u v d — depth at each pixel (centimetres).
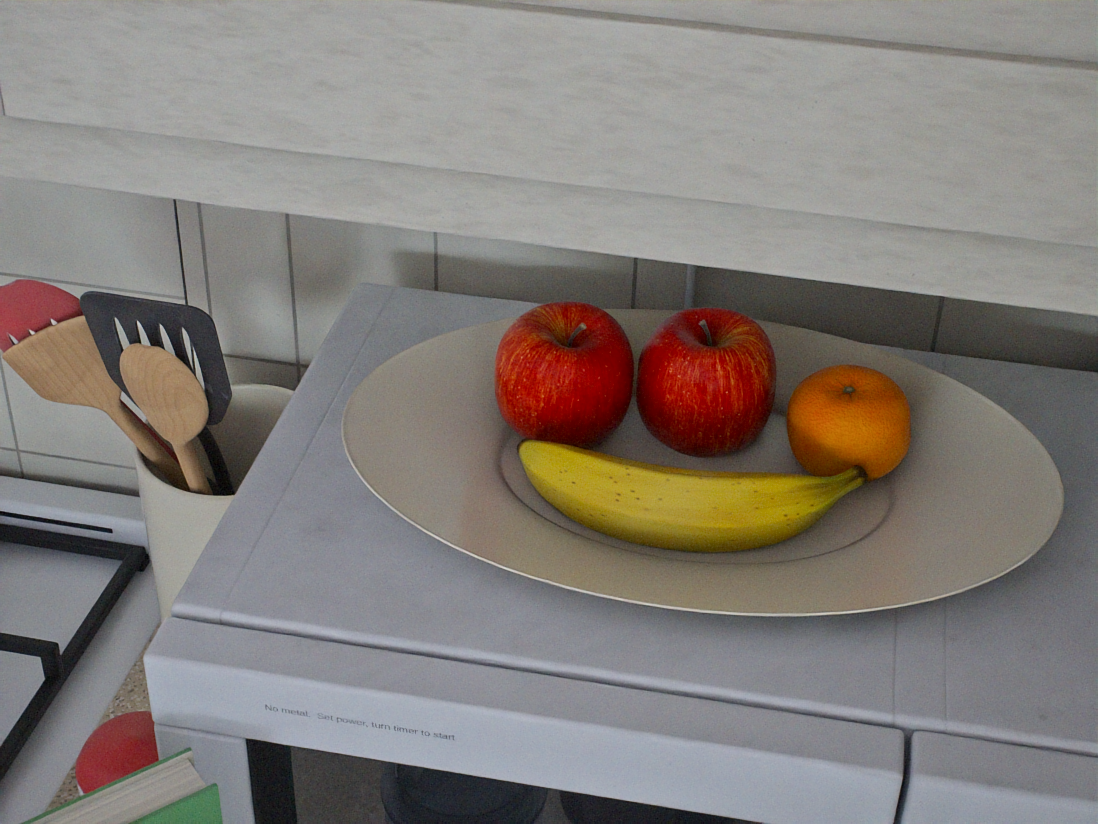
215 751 75.9
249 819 78.2
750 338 83.1
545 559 75.9
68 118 68.5
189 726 75.3
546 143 64.6
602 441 85.8
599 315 83.9
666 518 76.6
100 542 118.7
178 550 101.6
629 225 68.1
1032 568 79.6
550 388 81.3
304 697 72.8
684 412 82.5
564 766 72.1
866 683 72.8
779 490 77.4
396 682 72.4
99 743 95.8
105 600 113.6
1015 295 66.3
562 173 65.2
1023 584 78.6
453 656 74.0
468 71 63.6
